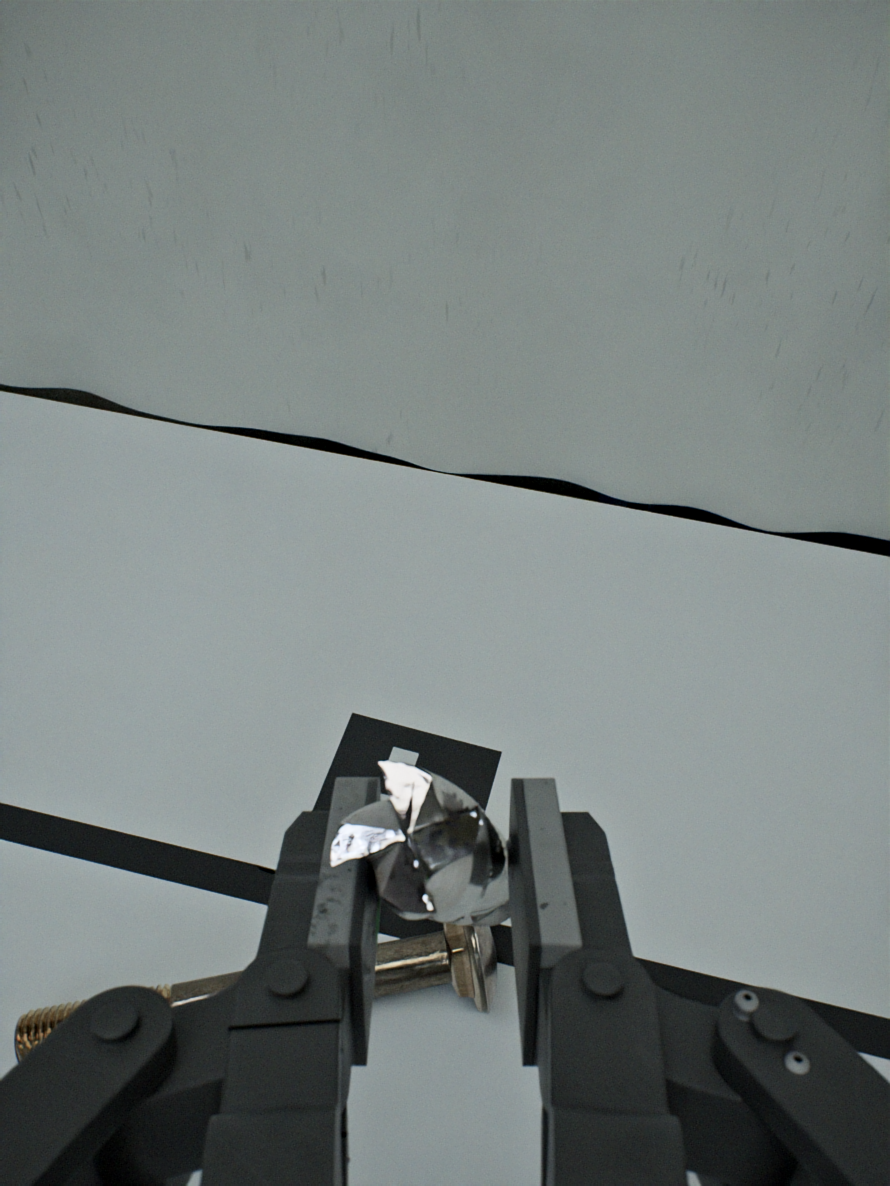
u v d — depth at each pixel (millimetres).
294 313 480
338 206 428
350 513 505
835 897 382
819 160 369
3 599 462
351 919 125
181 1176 113
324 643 452
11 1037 340
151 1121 108
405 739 421
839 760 422
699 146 373
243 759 412
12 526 491
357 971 123
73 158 437
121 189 443
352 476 522
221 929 367
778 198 384
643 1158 90
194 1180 315
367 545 491
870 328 410
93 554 481
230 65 394
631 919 374
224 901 373
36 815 393
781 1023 108
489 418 496
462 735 423
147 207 447
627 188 396
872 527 501
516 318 451
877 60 338
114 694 431
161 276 474
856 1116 99
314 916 125
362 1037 129
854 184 370
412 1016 349
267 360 505
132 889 375
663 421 474
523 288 439
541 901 128
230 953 361
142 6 382
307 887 136
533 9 351
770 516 499
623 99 371
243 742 417
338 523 500
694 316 428
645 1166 89
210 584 472
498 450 513
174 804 398
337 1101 101
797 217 388
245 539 491
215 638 452
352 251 443
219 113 410
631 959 118
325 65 384
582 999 112
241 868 382
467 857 121
